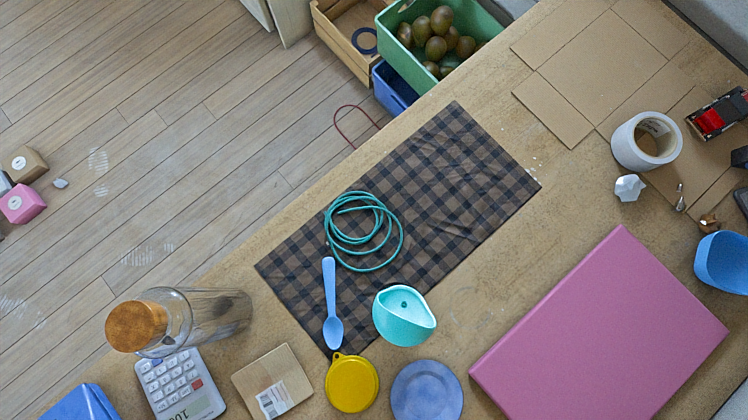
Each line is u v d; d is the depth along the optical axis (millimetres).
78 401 591
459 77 752
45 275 1563
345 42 1570
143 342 375
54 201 1626
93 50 1771
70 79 1742
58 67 1754
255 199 1627
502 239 687
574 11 779
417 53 1381
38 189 1637
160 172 1651
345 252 681
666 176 708
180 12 1811
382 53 1359
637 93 742
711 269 671
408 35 1319
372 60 1537
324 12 1698
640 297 652
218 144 1677
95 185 1640
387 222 691
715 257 675
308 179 1645
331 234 688
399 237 686
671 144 681
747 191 696
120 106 1714
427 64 1293
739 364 644
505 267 677
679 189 695
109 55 1766
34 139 1683
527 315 647
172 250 1583
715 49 765
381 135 727
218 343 652
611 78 748
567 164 716
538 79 748
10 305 1538
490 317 660
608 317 646
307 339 653
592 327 642
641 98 740
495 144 723
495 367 630
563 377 627
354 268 671
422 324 516
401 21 1344
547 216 696
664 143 699
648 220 694
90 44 1778
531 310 657
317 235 687
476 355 647
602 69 752
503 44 766
